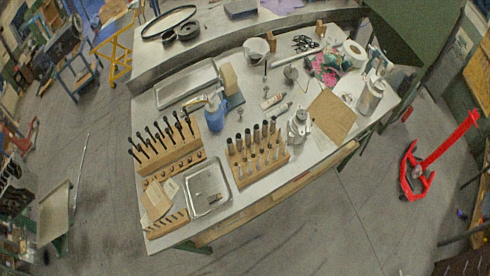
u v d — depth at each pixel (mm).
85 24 3453
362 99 729
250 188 626
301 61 901
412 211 1353
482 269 393
